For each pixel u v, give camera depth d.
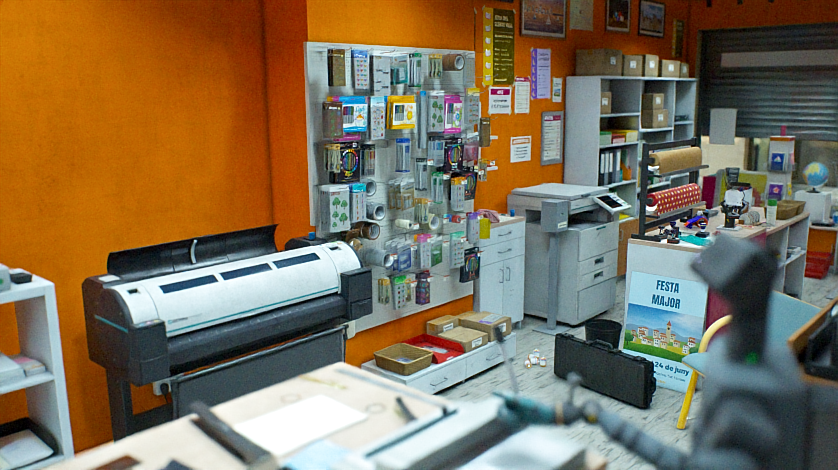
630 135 6.847
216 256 3.730
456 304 5.095
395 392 2.178
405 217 4.551
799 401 1.146
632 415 4.136
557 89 6.451
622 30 7.188
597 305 5.825
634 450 1.586
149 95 3.655
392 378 4.261
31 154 3.269
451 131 4.595
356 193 3.941
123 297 2.913
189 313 3.057
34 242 3.326
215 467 1.742
